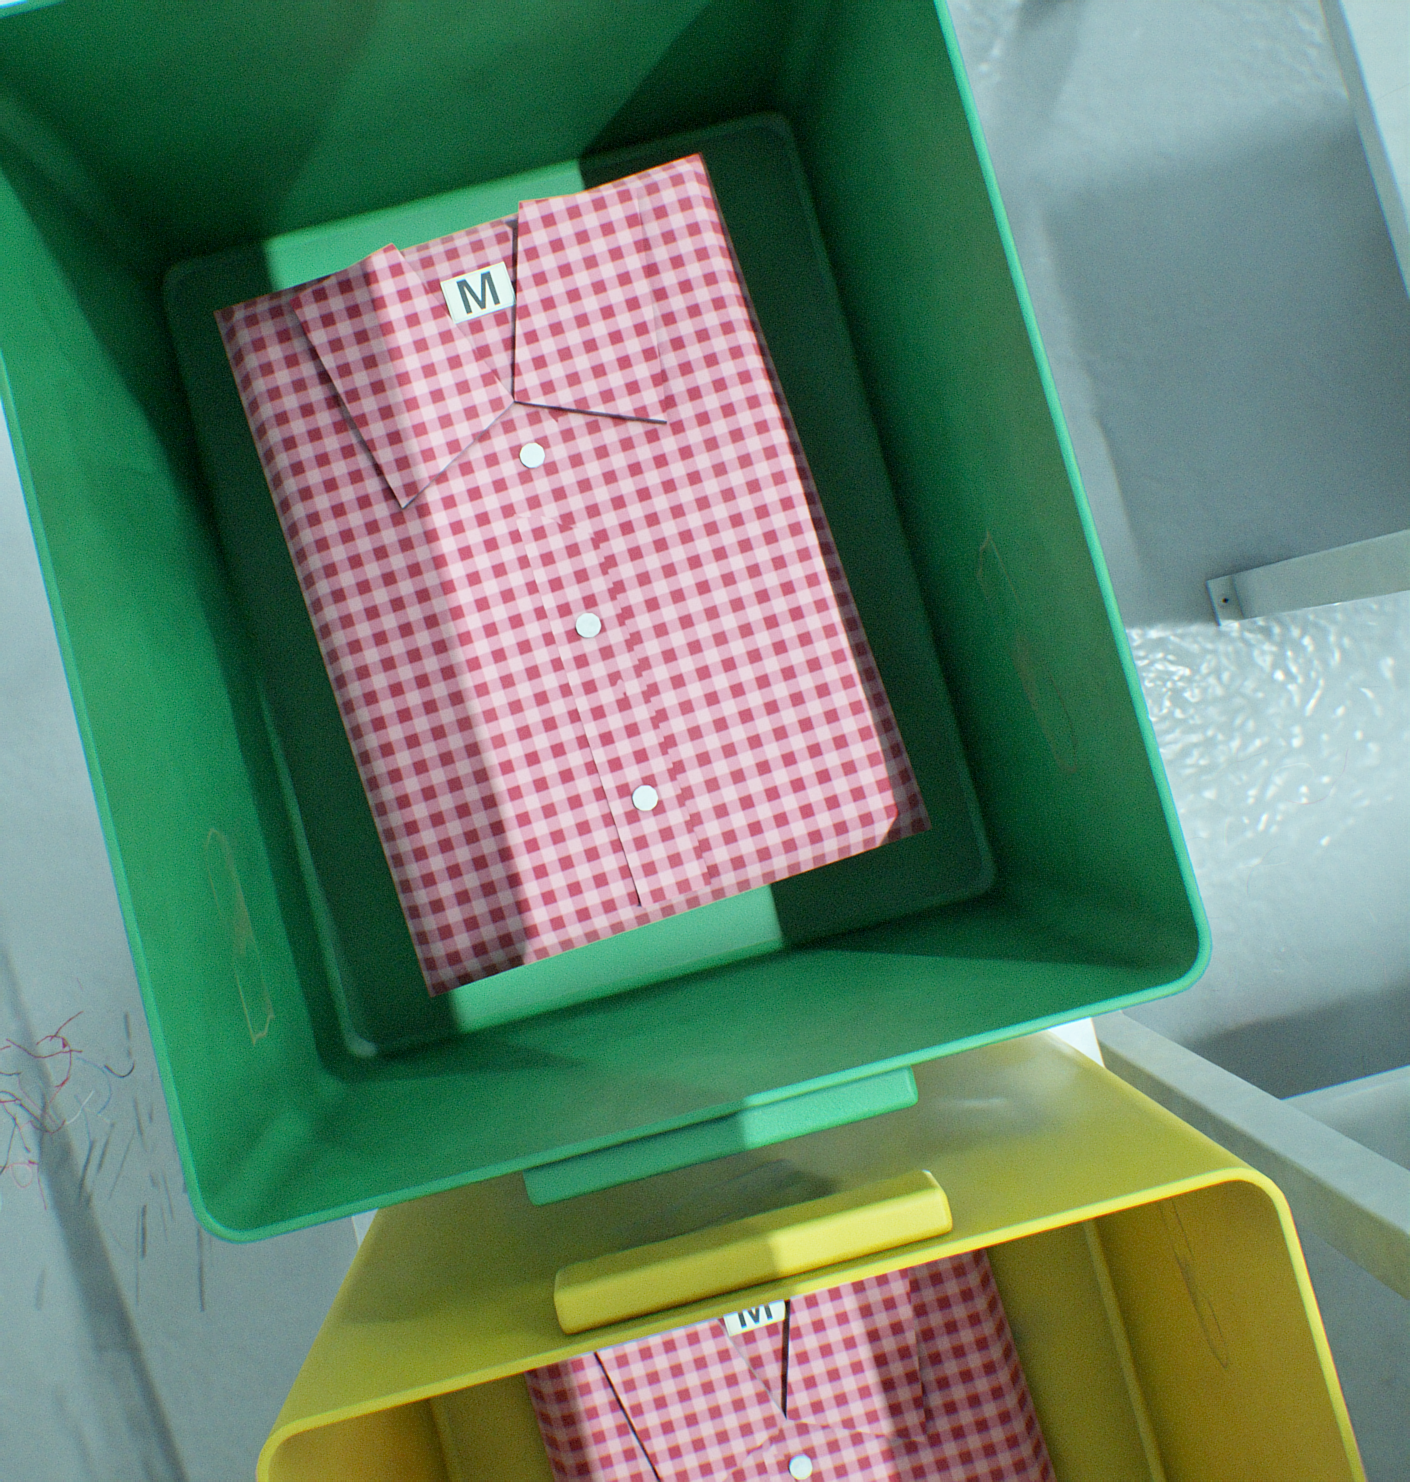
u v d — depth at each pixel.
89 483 0.513
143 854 0.469
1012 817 0.629
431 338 0.582
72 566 0.472
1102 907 0.534
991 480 0.536
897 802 0.576
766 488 0.584
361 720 0.579
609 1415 0.634
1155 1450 0.661
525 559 0.581
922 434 0.614
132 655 0.511
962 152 0.476
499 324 0.588
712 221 0.598
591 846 0.574
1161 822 0.454
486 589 0.581
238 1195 0.466
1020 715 0.577
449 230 0.701
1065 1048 0.608
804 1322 0.631
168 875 0.488
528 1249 0.533
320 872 0.681
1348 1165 0.680
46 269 0.527
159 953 0.460
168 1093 0.442
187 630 0.590
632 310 0.583
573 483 0.583
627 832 0.574
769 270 0.700
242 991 0.538
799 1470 0.629
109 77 0.518
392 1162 0.476
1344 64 0.869
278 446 0.586
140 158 0.584
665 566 0.581
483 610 0.580
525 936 0.574
